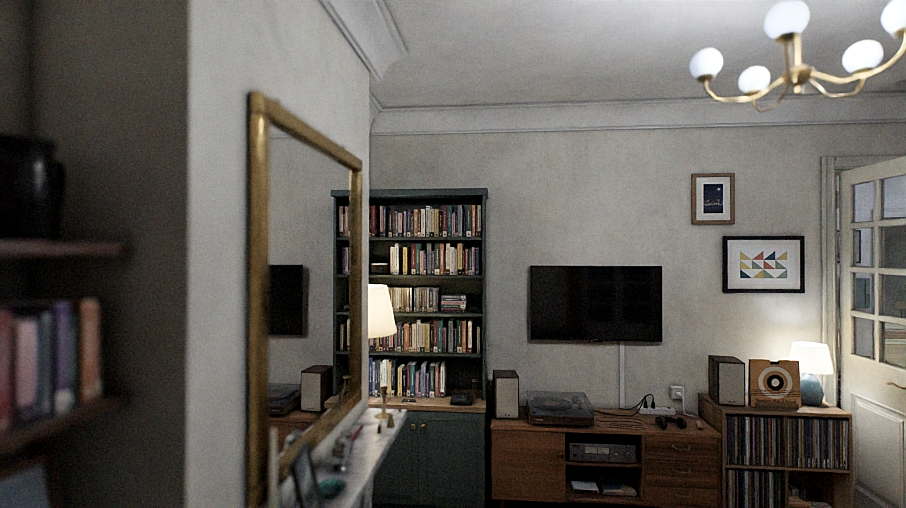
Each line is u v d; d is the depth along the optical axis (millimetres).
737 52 2570
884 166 2958
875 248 3031
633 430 3071
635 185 3513
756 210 3428
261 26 1315
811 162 3394
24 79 1032
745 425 3072
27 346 823
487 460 3603
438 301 3468
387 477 3234
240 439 1208
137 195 1019
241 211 1212
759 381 3112
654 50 2543
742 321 3430
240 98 1207
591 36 2379
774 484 3054
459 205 3373
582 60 2674
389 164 3699
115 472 1018
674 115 3440
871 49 1555
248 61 1246
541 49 2530
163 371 1009
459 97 3310
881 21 2232
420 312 3413
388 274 3449
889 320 2920
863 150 3361
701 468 3017
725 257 3423
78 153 1033
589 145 3548
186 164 1008
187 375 1004
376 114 3576
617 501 3068
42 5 1045
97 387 963
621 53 2581
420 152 3675
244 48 1227
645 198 3505
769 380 3106
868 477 3099
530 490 3104
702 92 3208
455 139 3649
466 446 3182
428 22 2235
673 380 3474
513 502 3402
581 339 3465
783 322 3403
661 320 3411
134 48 1022
